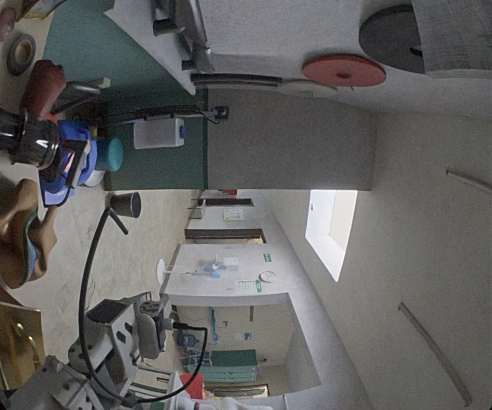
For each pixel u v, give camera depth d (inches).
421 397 21.60
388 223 58.58
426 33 3.34
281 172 63.76
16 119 3.65
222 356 149.34
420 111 37.91
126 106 51.91
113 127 53.13
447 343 22.29
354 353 66.87
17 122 3.75
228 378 146.67
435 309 31.33
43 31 4.02
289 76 39.47
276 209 233.09
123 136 54.58
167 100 53.43
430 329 30.89
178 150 58.33
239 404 34.38
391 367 41.76
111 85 35.11
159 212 122.09
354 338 69.82
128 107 52.12
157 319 5.83
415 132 43.15
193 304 114.72
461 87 13.36
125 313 4.52
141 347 5.18
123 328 4.21
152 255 105.97
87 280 2.46
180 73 24.29
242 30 20.02
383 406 35.99
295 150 62.12
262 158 61.86
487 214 17.82
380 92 36.02
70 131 25.94
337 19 14.35
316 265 120.86
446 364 18.62
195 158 59.66
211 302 115.36
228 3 13.96
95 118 46.50
